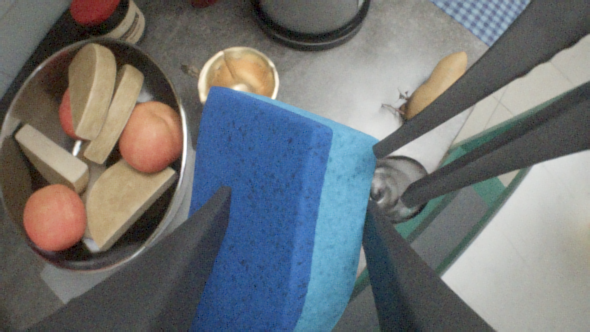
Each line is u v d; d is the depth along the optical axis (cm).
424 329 5.5
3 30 39.3
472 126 141.4
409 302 6.3
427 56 51.7
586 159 56.2
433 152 49.9
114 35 45.8
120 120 37.5
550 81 143.5
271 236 9.8
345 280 10.4
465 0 52.8
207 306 12.4
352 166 9.9
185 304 6.8
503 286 53.9
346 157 9.7
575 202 55.3
